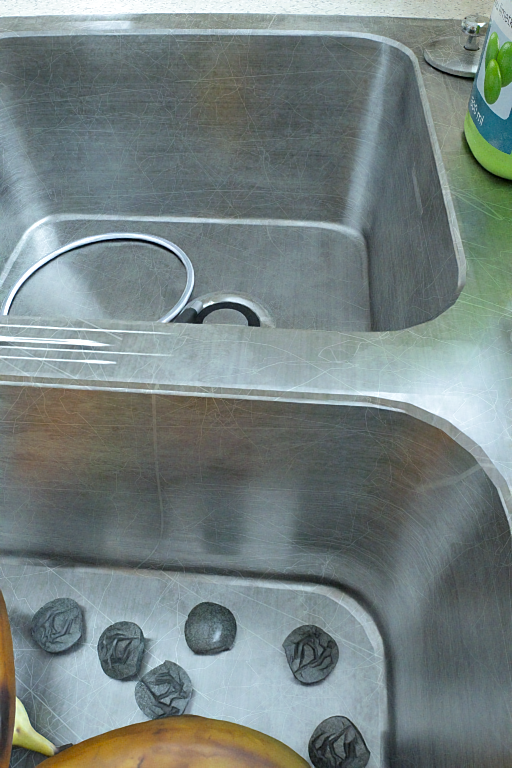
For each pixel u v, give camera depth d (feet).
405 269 1.271
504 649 0.608
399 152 1.449
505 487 0.654
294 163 1.765
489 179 1.034
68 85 1.634
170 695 1.018
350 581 1.122
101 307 1.691
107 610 1.150
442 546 0.813
